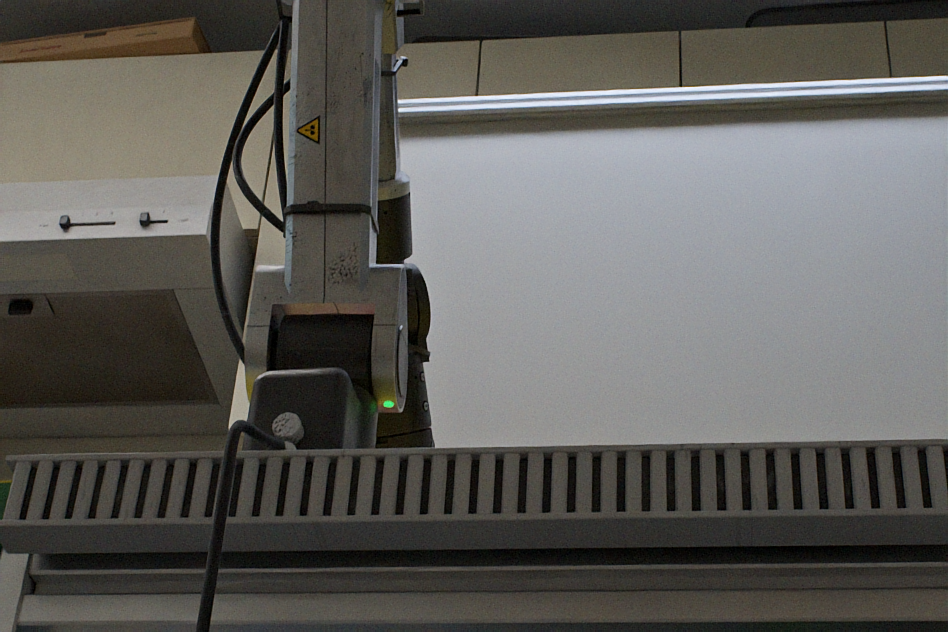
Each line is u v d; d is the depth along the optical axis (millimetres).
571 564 923
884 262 1771
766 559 911
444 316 1797
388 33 1199
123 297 2469
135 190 2423
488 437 1705
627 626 905
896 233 1791
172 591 954
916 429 1653
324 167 1092
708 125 1906
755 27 2655
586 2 2824
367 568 936
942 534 884
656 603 904
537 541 912
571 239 1836
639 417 1698
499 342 1770
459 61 2687
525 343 1765
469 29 2886
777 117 1901
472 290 1813
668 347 1742
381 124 1222
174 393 2656
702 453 906
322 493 919
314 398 1011
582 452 915
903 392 1679
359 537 919
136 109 2710
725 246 1807
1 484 983
